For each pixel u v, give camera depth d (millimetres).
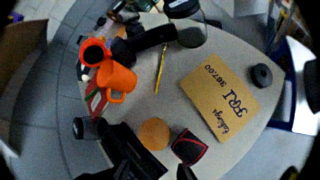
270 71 113
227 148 149
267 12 477
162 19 308
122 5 287
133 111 281
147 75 283
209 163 158
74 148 249
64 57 695
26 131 112
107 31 525
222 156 149
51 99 310
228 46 186
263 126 117
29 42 208
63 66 583
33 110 186
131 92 299
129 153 195
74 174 169
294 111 97
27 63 242
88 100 414
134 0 828
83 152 265
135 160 185
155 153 222
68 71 596
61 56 661
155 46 292
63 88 433
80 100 486
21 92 153
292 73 120
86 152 275
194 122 197
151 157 211
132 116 279
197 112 198
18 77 151
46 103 269
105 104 334
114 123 311
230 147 146
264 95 128
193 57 227
